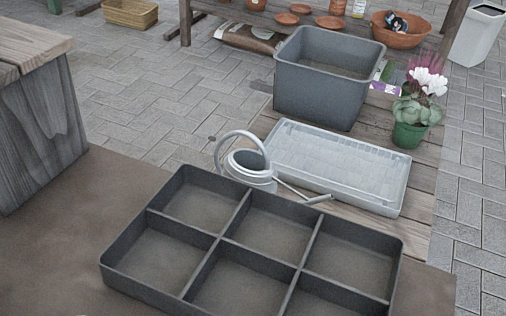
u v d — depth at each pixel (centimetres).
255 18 268.1
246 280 64.0
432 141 137.3
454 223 182.4
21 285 60.8
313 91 131.5
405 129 127.7
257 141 93.4
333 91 128.6
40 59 64.2
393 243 67.1
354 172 116.3
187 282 62.9
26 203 72.5
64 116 74.8
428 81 120.6
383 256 69.4
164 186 70.9
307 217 71.3
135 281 56.8
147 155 200.0
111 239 68.2
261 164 104.8
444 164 212.8
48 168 75.3
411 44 247.1
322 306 61.7
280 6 287.2
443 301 64.4
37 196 73.9
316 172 120.7
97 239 68.0
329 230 71.1
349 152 128.9
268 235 70.9
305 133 127.6
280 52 133.8
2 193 67.4
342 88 126.7
